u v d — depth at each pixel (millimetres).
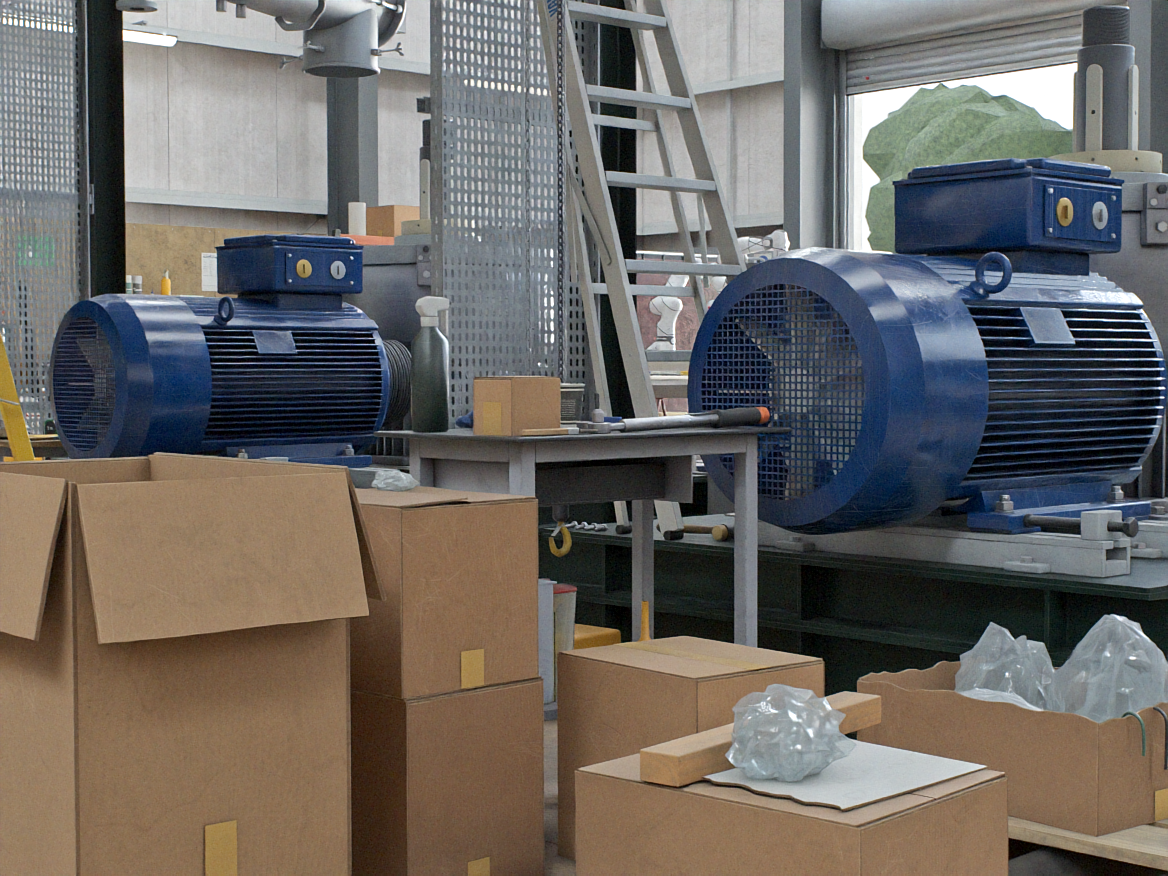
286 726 2539
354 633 2953
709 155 5224
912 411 3742
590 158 4920
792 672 3070
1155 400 4414
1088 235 4343
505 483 3412
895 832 2407
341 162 15063
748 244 11786
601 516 5551
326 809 2584
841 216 15795
